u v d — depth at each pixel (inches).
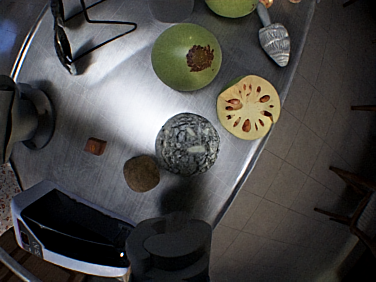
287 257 52.75
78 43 8.13
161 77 6.65
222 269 50.94
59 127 8.82
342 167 48.31
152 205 9.83
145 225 6.21
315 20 39.81
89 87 8.62
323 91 43.61
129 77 8.71
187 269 4.03
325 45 41.33
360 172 49.83
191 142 8.78
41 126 7.99
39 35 7.68
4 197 6.97
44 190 8.00
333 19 39.75
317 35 40.71
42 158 9.00
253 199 47.03
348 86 43.90
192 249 4.46
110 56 8.45
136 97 8.90
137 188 8.07
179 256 4.05
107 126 9.02
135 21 8.21
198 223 7.03
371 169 50.52
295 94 43.26
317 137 45.65
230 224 47.84
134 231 5.49
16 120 5.91
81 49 8.22
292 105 43.67
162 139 8.99
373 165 50.35
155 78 8.81
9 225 6.79
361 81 43.96
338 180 48.99
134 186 8.06
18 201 5.84
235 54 8.84
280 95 9.28
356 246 59.34
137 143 9.26
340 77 43.25
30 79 8.14
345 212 52.31
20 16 32.62
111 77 8.64
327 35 40.77
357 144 47.59
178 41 5.45
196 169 9.34
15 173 8.93
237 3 6.28
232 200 9.67
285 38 7.12
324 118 44.92
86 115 8.85
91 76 8.54
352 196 51.31
